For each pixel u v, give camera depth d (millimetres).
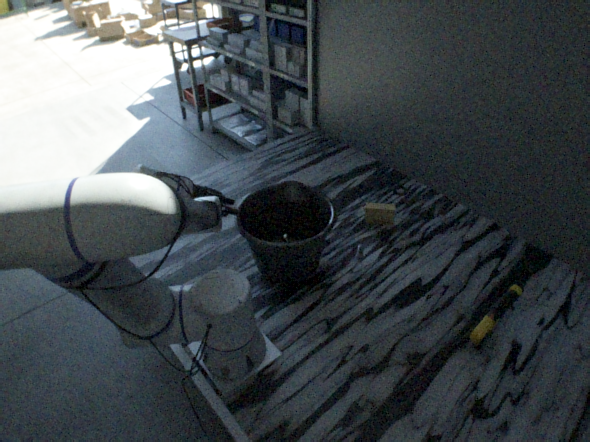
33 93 5084
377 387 1130
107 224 491
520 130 1427
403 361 1193
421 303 1366
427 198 1835
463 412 1054
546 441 965
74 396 1812
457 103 1594
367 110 2009
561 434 974
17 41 7737
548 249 1524
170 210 545
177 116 4243
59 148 3791
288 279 1419
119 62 5898
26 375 1888
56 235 487
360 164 2074
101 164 3514
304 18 2294
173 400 1814
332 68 2075
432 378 1143
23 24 9244
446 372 1156
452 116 1639
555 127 1317
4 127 4271
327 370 1179
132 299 784
